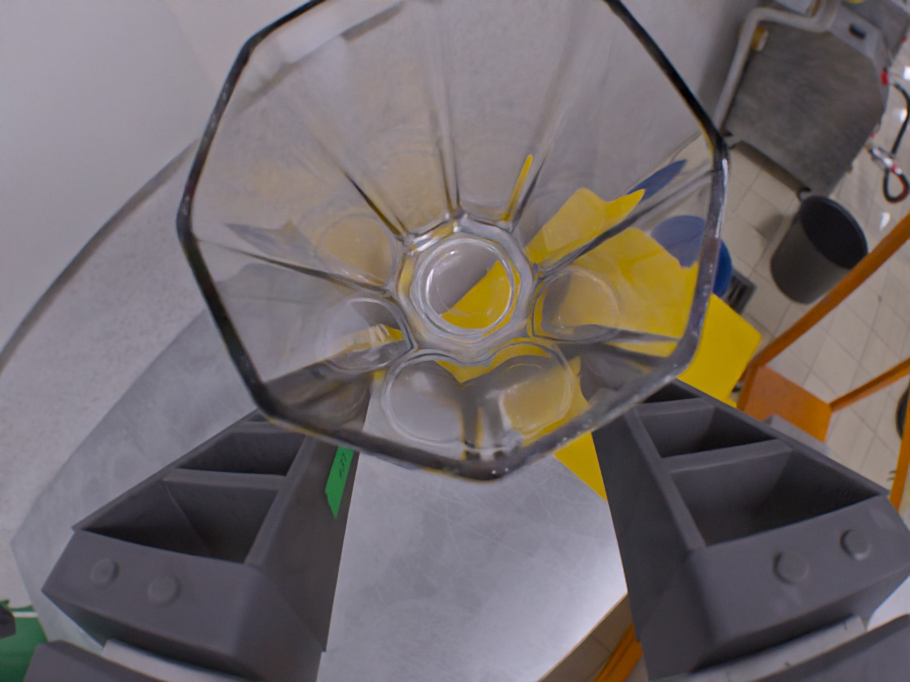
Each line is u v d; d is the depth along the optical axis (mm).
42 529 340
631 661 781
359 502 333
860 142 1038
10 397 282
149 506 60
